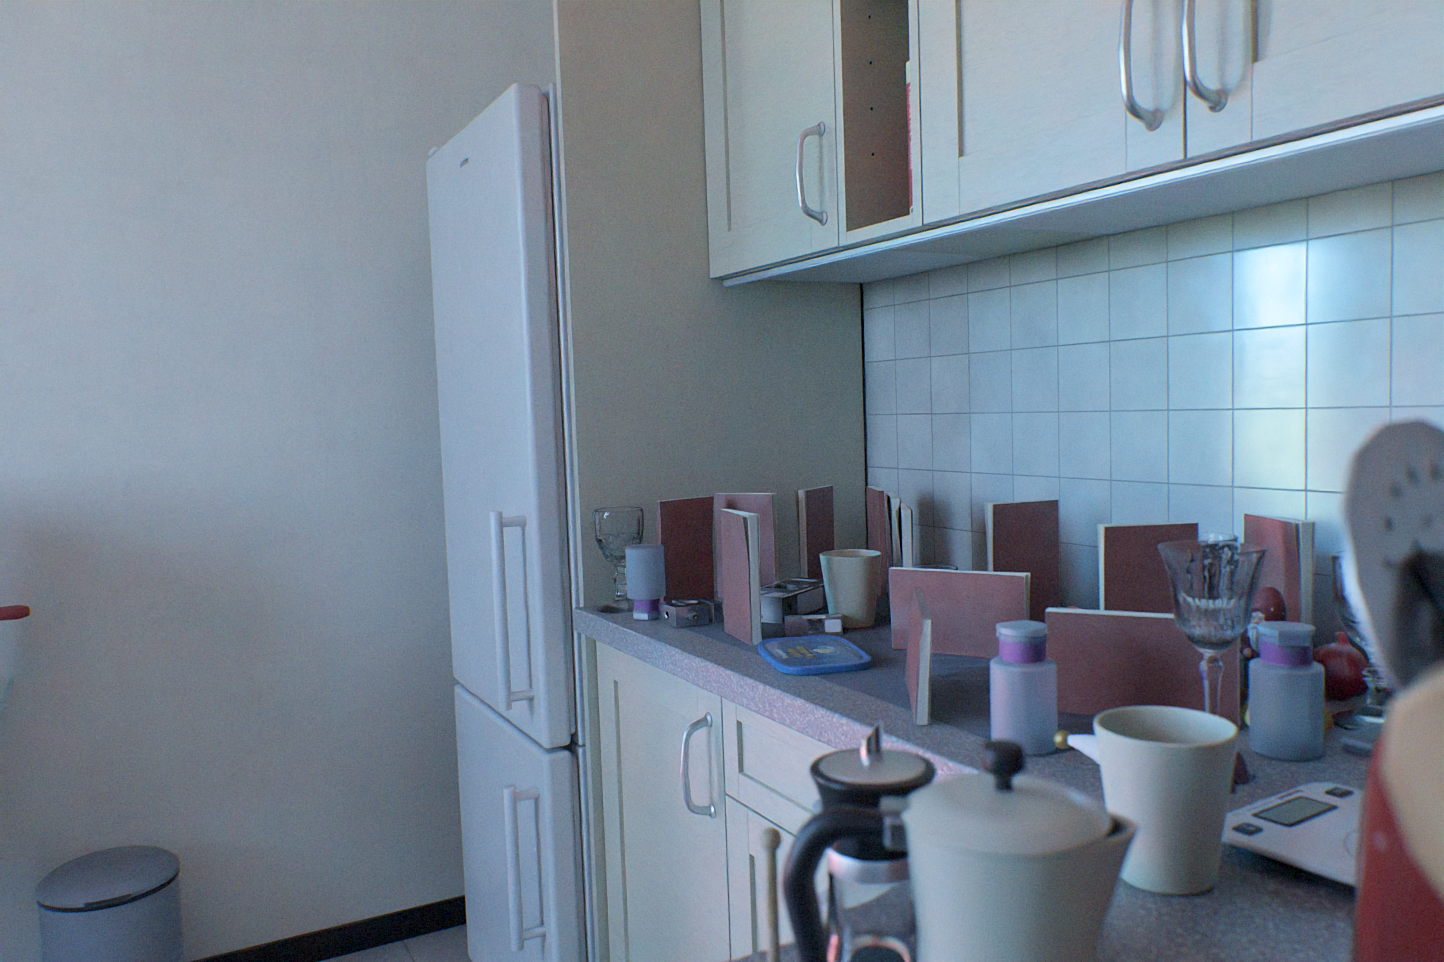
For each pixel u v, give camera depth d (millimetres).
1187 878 710
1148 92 1097
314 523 2479
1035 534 1542
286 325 2431
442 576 2622
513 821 1880
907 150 1609
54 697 2255
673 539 1785
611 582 1874
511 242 1842
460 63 2584
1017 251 1704
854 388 2093
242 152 2372
